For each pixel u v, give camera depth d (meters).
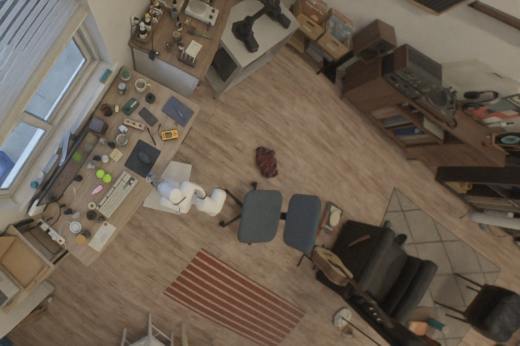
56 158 1.534
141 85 1.545
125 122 1.491
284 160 1.356
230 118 1.754
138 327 1.629
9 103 0.951
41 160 1.582
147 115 1.482
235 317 1.127
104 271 1.997
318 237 0.857
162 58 1.362
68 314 2.013
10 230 1.606
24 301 1.761
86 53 1.421
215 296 1.364
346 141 0.840
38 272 1.424
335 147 0.943
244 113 1.684
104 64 1.517
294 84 1.376
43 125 1.427
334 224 0.726
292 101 1.380
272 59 1.556
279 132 1.438
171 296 1.599
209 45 1.216
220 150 1.754
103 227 1.457
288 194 1.251
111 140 1.574
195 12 1.234
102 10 1.027
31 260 1.471
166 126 1.413
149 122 1.466
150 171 1.403
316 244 0.847
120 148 1.532
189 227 1.736
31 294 1.907
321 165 1.044
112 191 1.474
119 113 1.588
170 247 1.771
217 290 1.379
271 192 1.094
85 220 1.528
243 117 1.684
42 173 1.519
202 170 1.805
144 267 1.830
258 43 1.089
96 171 1.575
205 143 1.841
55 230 1.610
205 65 1.213
